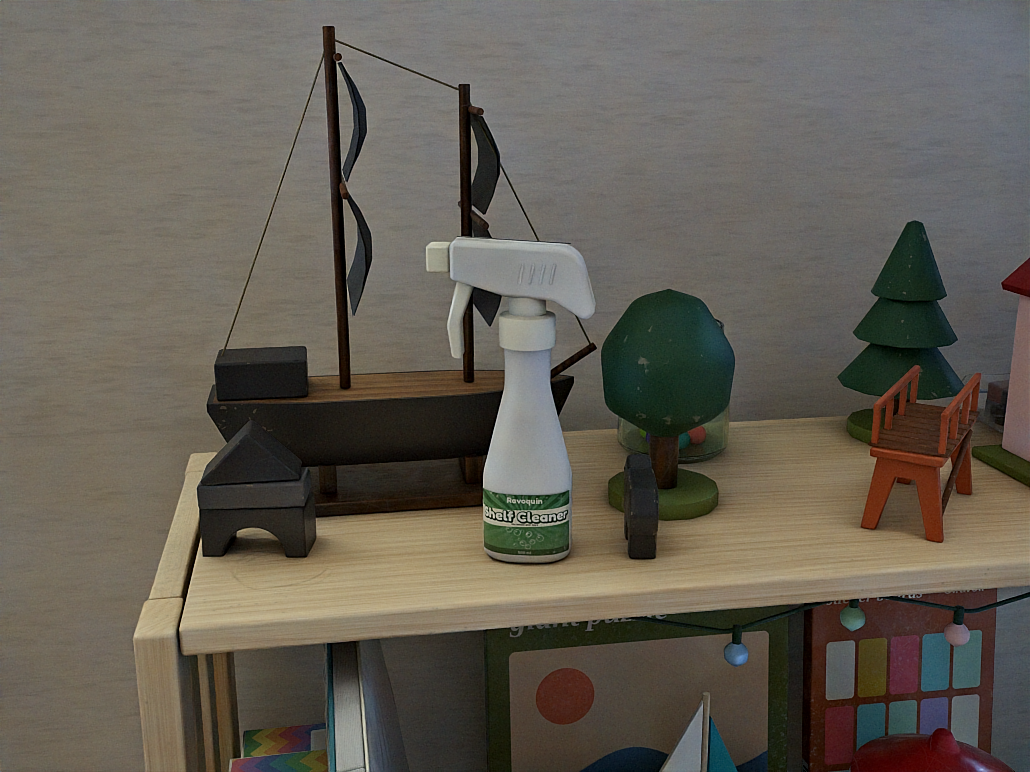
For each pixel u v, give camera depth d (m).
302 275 0.930
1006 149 1.005
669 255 0.978
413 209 0.931
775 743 0.989
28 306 0.900
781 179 0.977
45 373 0.916
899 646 0.994
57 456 0.935
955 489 0.809
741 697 0.977
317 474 0.813
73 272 0.899
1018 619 1.138
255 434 0.689
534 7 0.906
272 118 0.894
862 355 0.915
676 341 0.723
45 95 0.863
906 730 1.009
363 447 0.768
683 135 0.953
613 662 0.952
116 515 0.956
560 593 0.650
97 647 0.984
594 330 0.985
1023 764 1.186
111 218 0.893
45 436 0.929
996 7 0.970
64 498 0.945
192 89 0.879
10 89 0.858
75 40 0.856
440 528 0.743
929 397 0.872
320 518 0.760
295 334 0.942
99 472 0.944
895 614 0.989
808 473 0.841
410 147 0.918
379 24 0.889
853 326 1.025
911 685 1.002
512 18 0.905
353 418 0.754
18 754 0.997
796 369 1.027
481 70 0.911
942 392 0.878
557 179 0.945
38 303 0.901
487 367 0.977
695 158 0.960
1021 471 0.822
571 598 0.649
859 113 0.974
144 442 0.944
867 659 0.991
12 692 0.982
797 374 1.028
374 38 0.891
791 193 0.982
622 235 0.967
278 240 0.919
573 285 0.649
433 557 0.699
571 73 0.924
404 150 0.917
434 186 0.929
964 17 0.967
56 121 0.869
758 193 0.977
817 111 0.967
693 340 0.725
